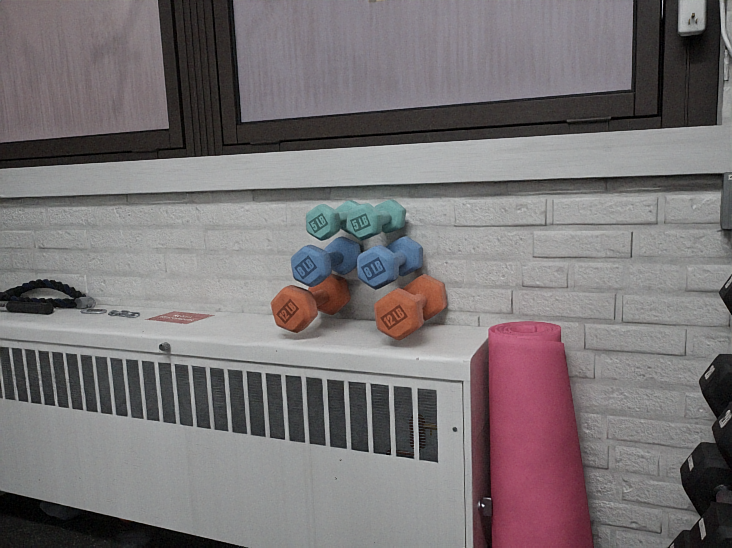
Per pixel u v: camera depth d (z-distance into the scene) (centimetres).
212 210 169.2
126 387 157.9
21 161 205.0
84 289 192.1
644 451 135.0
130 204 180.3
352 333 143.1
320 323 154.1
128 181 174.6
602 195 130.5
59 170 184.1
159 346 147.6
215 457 150.1
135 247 181.9
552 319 138.6
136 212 179.6
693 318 127.0
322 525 141.0
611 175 125.9
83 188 181.5
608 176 126.3
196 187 165.9
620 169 125.1
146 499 161.4
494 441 127.9
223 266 170.7
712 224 123.5
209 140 175.1
